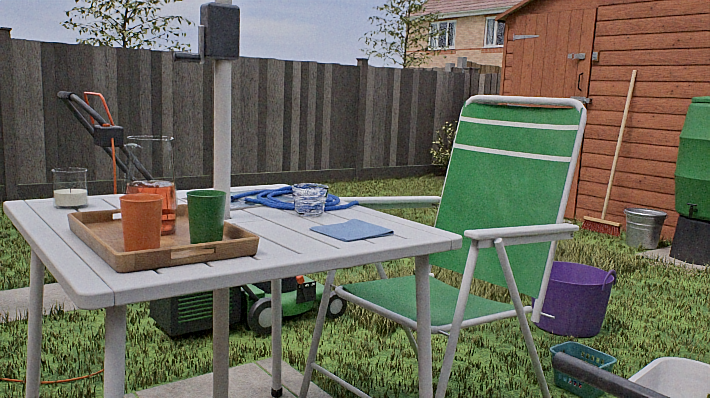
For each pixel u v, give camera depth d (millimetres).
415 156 7567
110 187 5431
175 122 5698
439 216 2198
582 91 5138
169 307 2386
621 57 4863
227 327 1462
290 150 6476
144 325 2616
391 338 2593
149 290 933
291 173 6524
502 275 1995
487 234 1541
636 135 4807
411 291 1969
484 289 3107
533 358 1766
